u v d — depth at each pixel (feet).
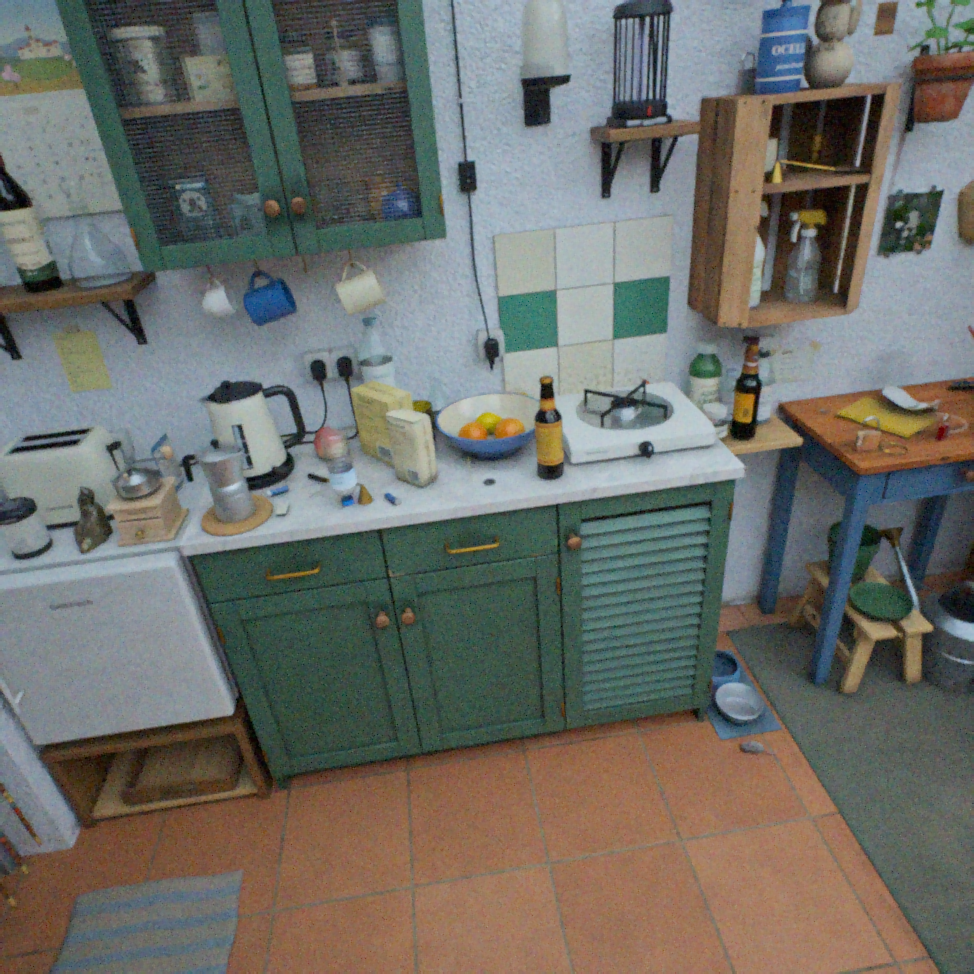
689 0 4.886
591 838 5.617
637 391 5.805
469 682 5.813
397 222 4.605
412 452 4.961
